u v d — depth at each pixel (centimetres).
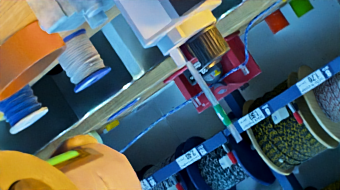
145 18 33.1
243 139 252.7
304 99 238.6
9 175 5.8
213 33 34.4
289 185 248.1
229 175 253.0
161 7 32.8
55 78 304.0
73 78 70.1
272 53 261.5
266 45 261.7
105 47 290.0
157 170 265.4
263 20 259.7
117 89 292.7
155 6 32.9
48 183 6.0
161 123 288.2
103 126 250.1
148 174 268.3
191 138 265.4
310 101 227.8
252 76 212.7
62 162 6.6
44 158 225.0
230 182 254.6
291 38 257.1
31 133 274.6
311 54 255.5
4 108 67.8
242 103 251.8
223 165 250.8
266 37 260.9
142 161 296.5
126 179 6.9
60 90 304.5
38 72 61.2
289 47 258.3
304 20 253.4
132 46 210.2
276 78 263.4
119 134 297.8
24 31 54.3
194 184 250.6
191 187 256.0
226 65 215.2
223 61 215.3
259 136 237.9
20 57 54.3
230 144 241.1
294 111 224.7
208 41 34.3
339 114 232.4
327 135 238.0
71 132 218.1
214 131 279.4
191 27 33.4
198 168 257.1
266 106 226.9
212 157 254.1
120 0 33.3
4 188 5.6
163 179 249.6
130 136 295.8
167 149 290.1
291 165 241.9
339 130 236.0
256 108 228.9
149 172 269.1
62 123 293.5
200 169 256.4
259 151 237.1
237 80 215.0
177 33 32.9
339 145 259.8
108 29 208.2
